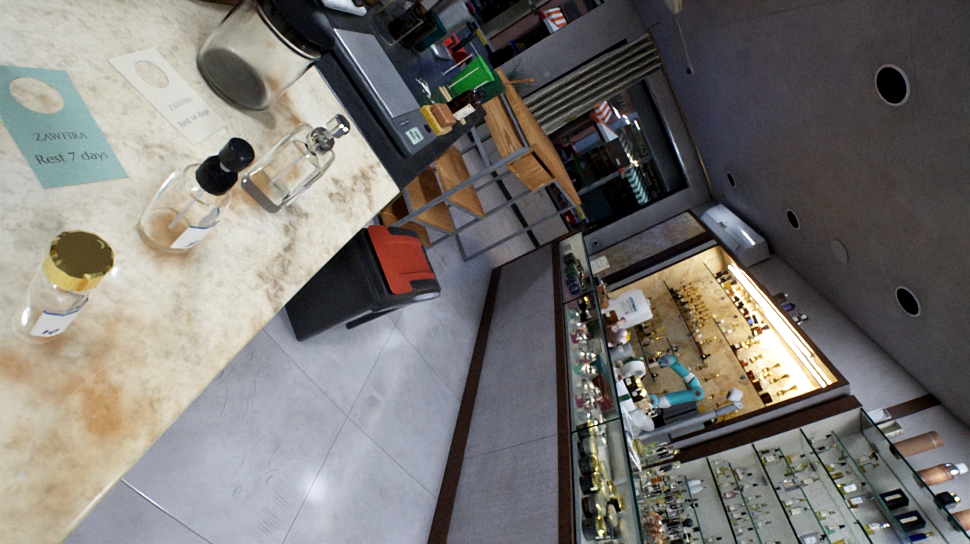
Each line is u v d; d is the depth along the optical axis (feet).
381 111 1.686
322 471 3.947
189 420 2.993
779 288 10.668
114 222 0.596
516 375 6.801
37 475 0.391
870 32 4.383
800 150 7.639
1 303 0.422
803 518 6.032
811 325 9.058
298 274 0.958
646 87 15.165
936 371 5.823
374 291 3.778
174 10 0.882
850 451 6.374
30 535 0.362
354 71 1.608
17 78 0.518
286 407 3.919
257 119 1.031
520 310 8.618
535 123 7.226
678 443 7.848
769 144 8.963
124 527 2.271
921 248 5.192
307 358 4.456
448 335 7.651
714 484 7.527
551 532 4.014
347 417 4.603
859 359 7.606
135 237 0.622
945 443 5.483
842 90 5.475
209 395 3.243
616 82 13.630
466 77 3.335
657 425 7.809
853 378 7.387
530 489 4.663
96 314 0.523
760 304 10.250
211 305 0.712
